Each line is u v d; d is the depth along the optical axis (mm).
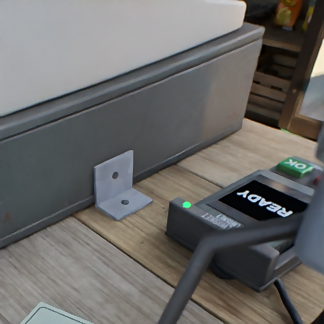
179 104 457
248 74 508
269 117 2257
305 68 1730
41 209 407
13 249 406
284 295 346
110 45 380
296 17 2113
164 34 413
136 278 375
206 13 434
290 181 410
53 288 368
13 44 326
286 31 2143
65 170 401
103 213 445
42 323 339
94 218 439
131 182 465
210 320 339
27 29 327
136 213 443
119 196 459
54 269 385
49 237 418
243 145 536
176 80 436
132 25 385
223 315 343
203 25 440
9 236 399
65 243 411
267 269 334
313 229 102
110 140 419
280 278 371
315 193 100
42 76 352
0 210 377
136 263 389
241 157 516
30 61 340
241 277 358
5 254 401
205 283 369
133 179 471
